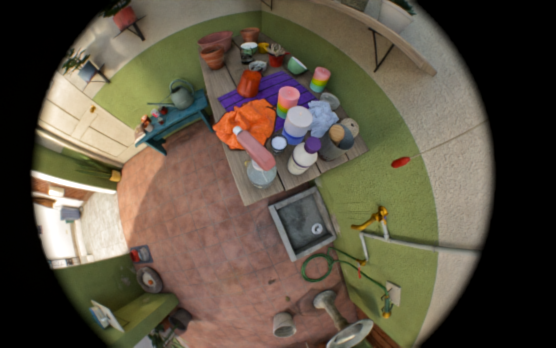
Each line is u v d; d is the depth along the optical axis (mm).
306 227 1122
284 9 348
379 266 485
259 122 437
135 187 1264
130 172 1311
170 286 993
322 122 399
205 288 1018
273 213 1044
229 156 422
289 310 954
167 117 965
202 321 884
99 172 885
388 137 324
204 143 1372
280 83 491
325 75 390
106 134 777
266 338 830
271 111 436
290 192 1249
